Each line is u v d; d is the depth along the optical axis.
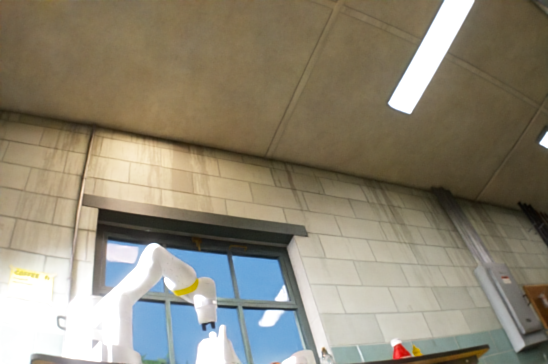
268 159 3.195
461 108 3.276
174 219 2.355
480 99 3.254
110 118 2.681
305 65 2.749
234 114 2.885
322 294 2.361
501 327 2.728
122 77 2.515
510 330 2.661
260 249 2.623
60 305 1.664
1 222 1.819
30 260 1.752
